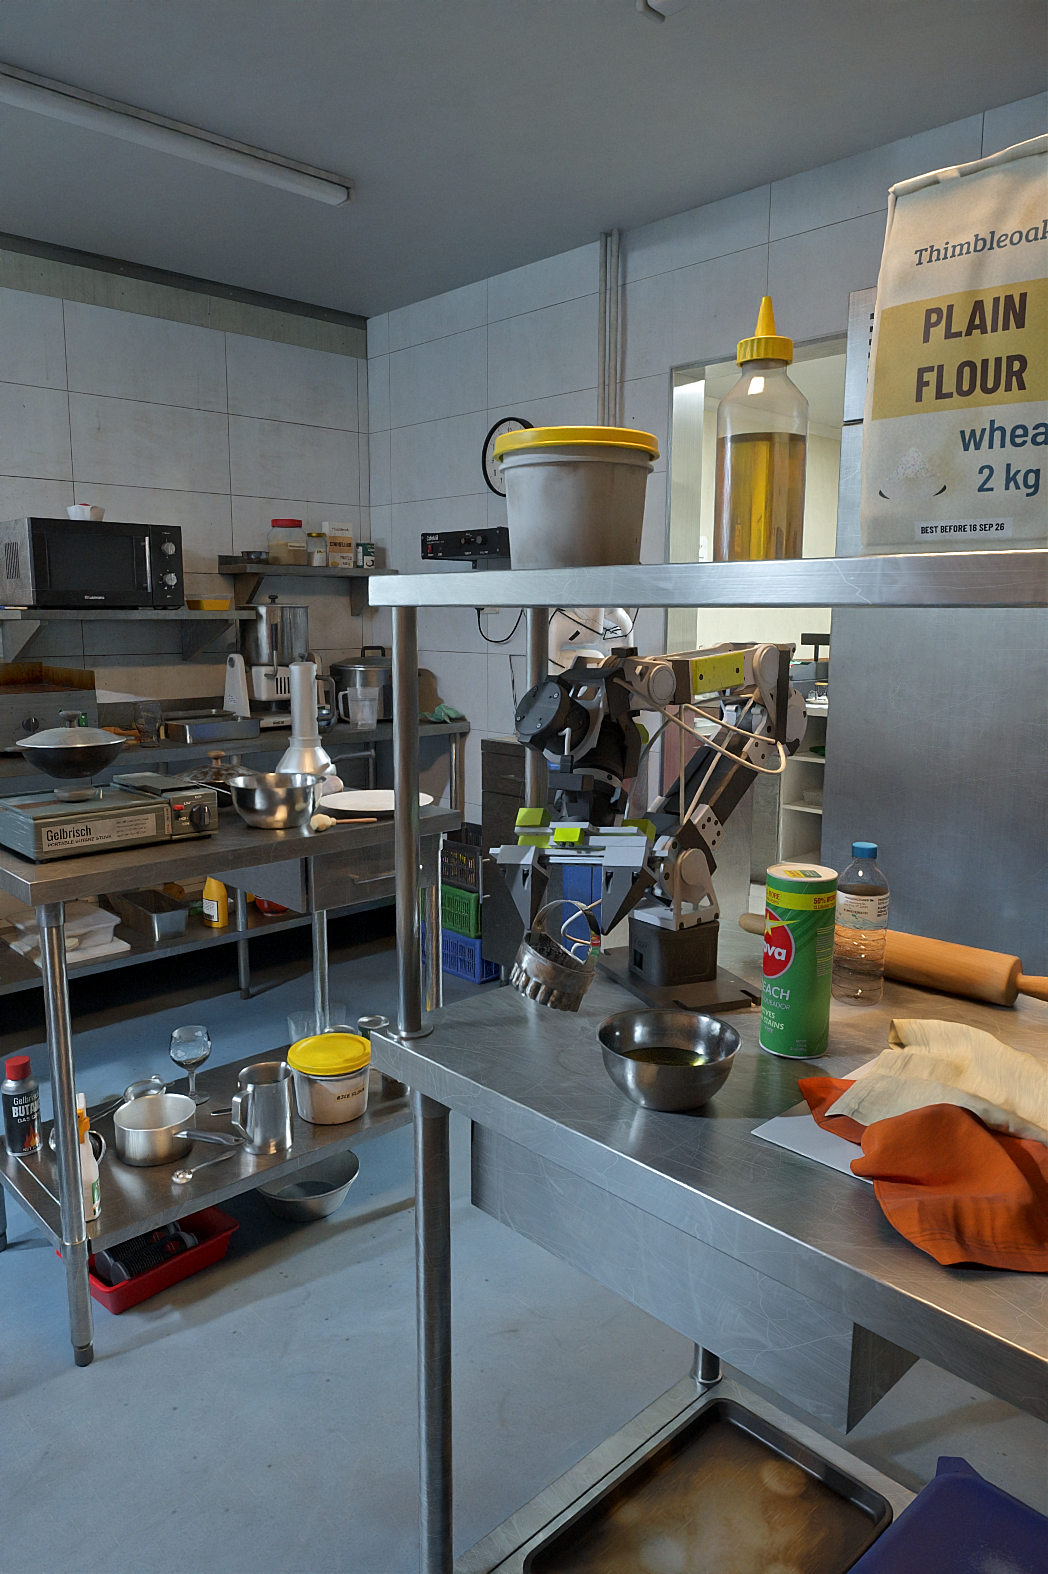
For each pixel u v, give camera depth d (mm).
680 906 1153
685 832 1145
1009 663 1884
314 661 3958
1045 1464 1633
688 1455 1364
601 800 1049
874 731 2089
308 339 4154
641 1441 1402
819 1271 704
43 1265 2127
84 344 3564
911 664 2018
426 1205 1083
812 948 986
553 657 2871
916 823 2046
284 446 4133
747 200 2987
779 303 2950
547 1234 1011
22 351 3431
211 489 3944
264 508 4106
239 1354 1875
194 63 2296
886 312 668
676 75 2344
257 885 2184
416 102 2475
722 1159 820
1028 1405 607
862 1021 1099
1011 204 620
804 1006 995
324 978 2655
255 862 1924
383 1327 1949
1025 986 1121
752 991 1156
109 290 3603
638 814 3471
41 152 2744
